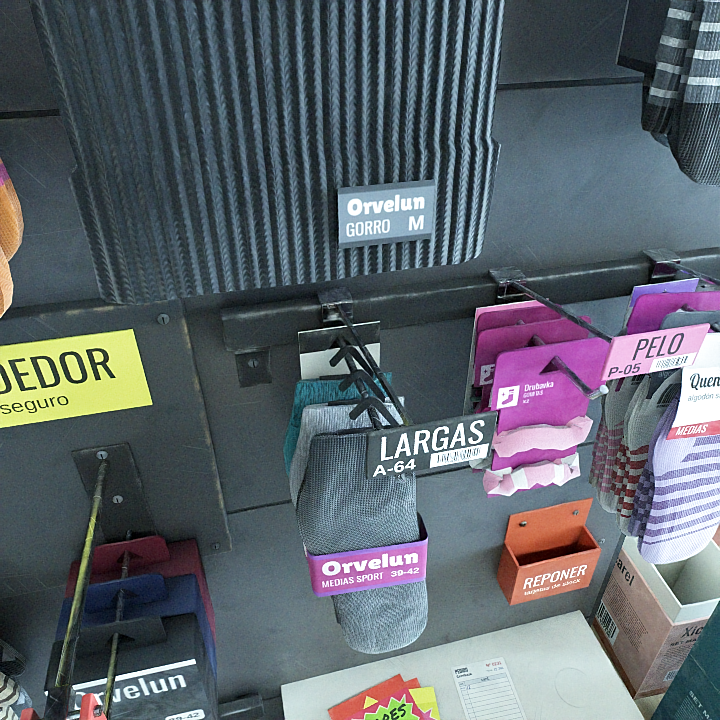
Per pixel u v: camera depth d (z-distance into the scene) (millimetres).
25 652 629
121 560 540
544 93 428
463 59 277
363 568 445
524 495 690
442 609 785
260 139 272
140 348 445
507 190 464
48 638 626
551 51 412
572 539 765
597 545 728
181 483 530
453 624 814
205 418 498
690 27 299
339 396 441
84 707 317
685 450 471
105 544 514
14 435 460
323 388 434
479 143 301
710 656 736
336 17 254
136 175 265
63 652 344
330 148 285
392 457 255
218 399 507
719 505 527
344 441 381
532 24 399
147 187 267
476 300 474
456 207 314
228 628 693
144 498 525
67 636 352
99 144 258
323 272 314
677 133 323
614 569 930
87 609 490
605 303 555
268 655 745
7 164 369
